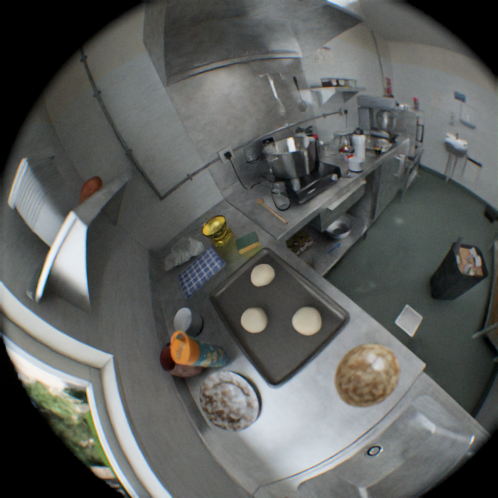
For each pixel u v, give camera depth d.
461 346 0.598
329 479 0.155
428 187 1.725
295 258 0.589
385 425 0.188
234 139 0.842
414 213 1.553
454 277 0.675
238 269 0.604
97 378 0.172
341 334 0.392
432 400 0.172
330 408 0.275
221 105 0.660
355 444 0.180
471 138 0.730
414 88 0.990
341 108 1.070
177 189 0.816
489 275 0.706
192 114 0.607
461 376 0.439
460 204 1.340
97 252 0.385
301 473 0.148
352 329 0.390
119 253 0.542
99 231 0.444
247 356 0.404
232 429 0.269
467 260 0.617
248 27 0.294
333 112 1.082
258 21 0.266
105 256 0.428
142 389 0.235
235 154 0.908
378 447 0.230
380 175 0.992
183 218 0.937
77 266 0.177
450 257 0.741
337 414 0.258
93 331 0.212
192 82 0.475
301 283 0.519
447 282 0.759
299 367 0.353
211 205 1.015
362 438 0.186
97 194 0.197
